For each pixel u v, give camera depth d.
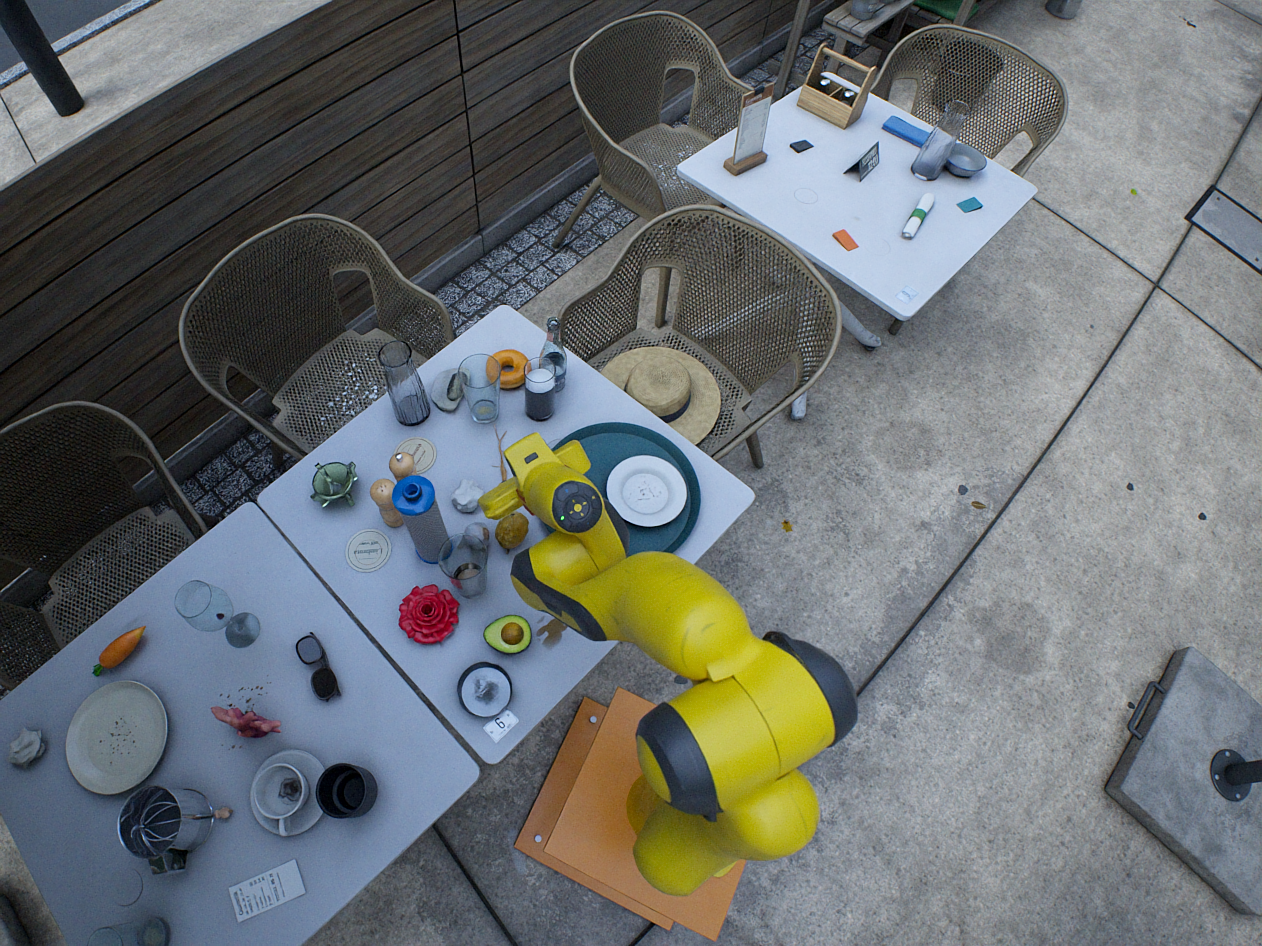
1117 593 1.838
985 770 1.664
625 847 1.134
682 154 2.189
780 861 1.621
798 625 1.892
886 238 1.570
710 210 1.573
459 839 1.710
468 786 1.090
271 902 1.028
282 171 1.768
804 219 1.616
